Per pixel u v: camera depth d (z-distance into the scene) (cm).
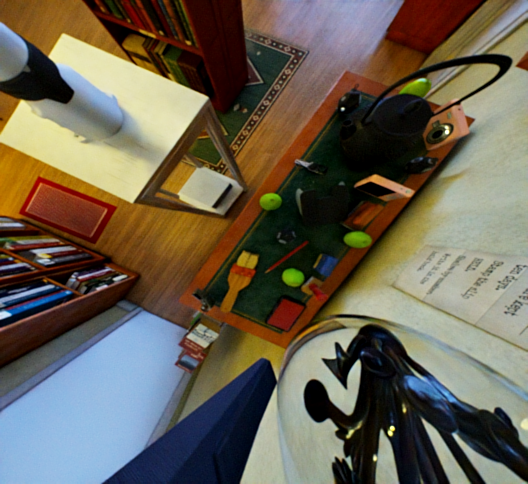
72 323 99.3
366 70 118.5
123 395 81.7
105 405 75.9
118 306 131.3
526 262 16.7
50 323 83.6
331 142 35.4
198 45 78.0
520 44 39.9
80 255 124.7
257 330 38.8
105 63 36.4
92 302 103.1
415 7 98.3
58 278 104.4
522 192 20.8
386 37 115.6
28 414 65.0
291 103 122.8
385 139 26.3
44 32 130.7
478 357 15.6
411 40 112.1
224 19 78.9
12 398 66.6
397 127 25.1
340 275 37.0
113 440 67.2
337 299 37.6
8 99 135.7
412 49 116.0
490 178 25.4
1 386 69.0
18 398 68.2
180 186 131.3
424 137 33.9
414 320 22.0
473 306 17.9
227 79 105.7
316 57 120.0
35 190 138.1
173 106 36.0
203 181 104.6
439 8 95.2
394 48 116.6
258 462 28.3
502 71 18.0
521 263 16.9
